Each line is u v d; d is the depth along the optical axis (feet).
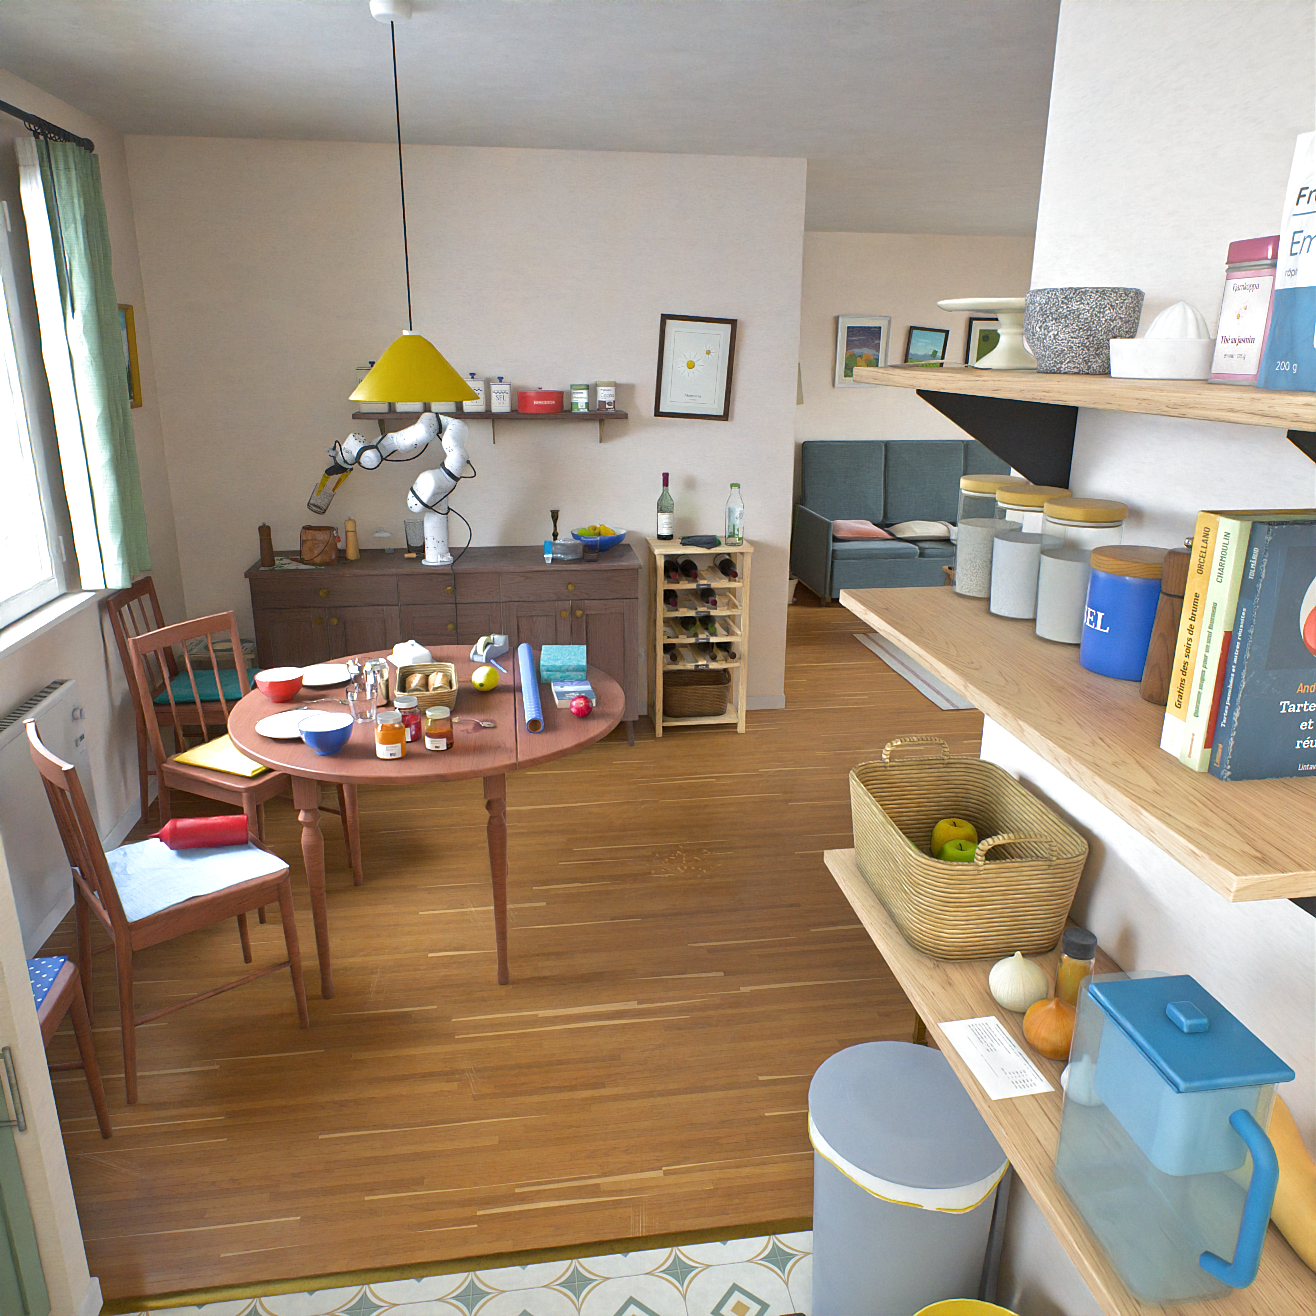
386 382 8.343
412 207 13.673
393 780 7.866
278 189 13.376
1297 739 2.959
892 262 23.791
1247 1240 2.728
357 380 13.734
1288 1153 3.262
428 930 10.231
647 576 15.633
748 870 11.449
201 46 9.074
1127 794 2.874
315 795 8.525
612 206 14.038
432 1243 6.673
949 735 15.478
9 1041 5.363
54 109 10.956
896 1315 5.379
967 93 10.543
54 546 10.487
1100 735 3.311
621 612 14.196
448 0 7.808
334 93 10.747
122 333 12.539
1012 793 5.322
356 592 13.572
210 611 14.814
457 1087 8.075
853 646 20.036
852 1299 5.490
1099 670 3.915
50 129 9.694
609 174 13.915
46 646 10.313
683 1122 7.729
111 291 10.716
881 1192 5.132
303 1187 7.108
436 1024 8.820
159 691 12.592
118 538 10.591
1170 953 4.298
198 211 13.313
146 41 8.935
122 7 8.030
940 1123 5.343
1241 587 2.855
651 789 13.518
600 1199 7.027
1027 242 24.120
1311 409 2.148
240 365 13.923
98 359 10.167
